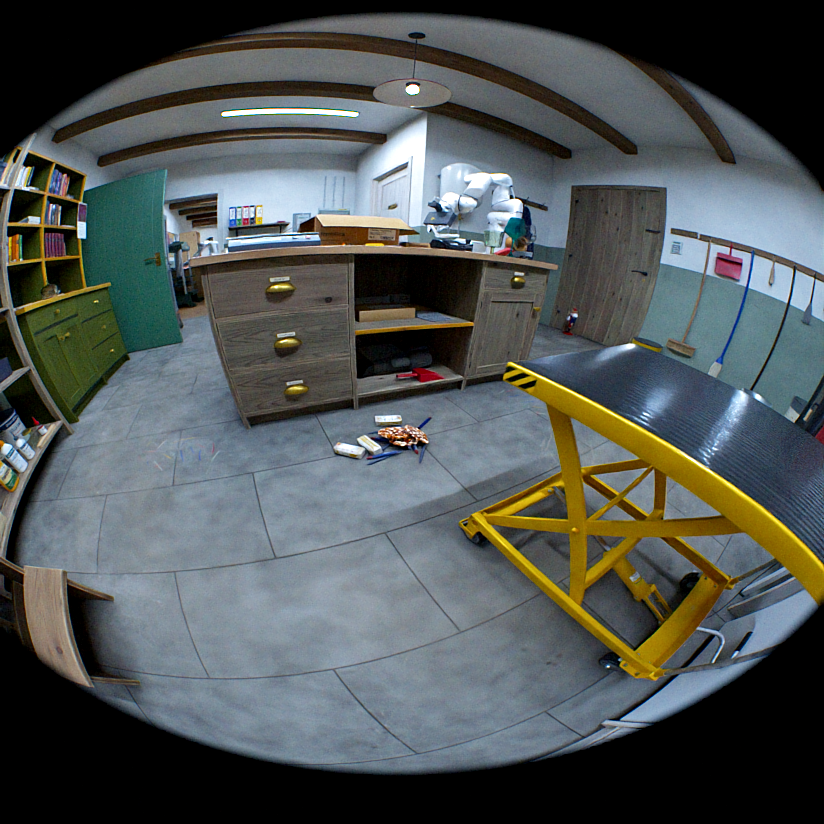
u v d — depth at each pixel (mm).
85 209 892
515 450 1066
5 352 583
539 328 2956
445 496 852
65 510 534
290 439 1087
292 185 2581
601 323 2509
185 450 965
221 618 390
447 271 1303
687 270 1491
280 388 1081
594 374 368
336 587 540
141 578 427
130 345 1995
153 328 2026
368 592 532
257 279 795
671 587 409
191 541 600
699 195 940
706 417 261
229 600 449
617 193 1610
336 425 1190
